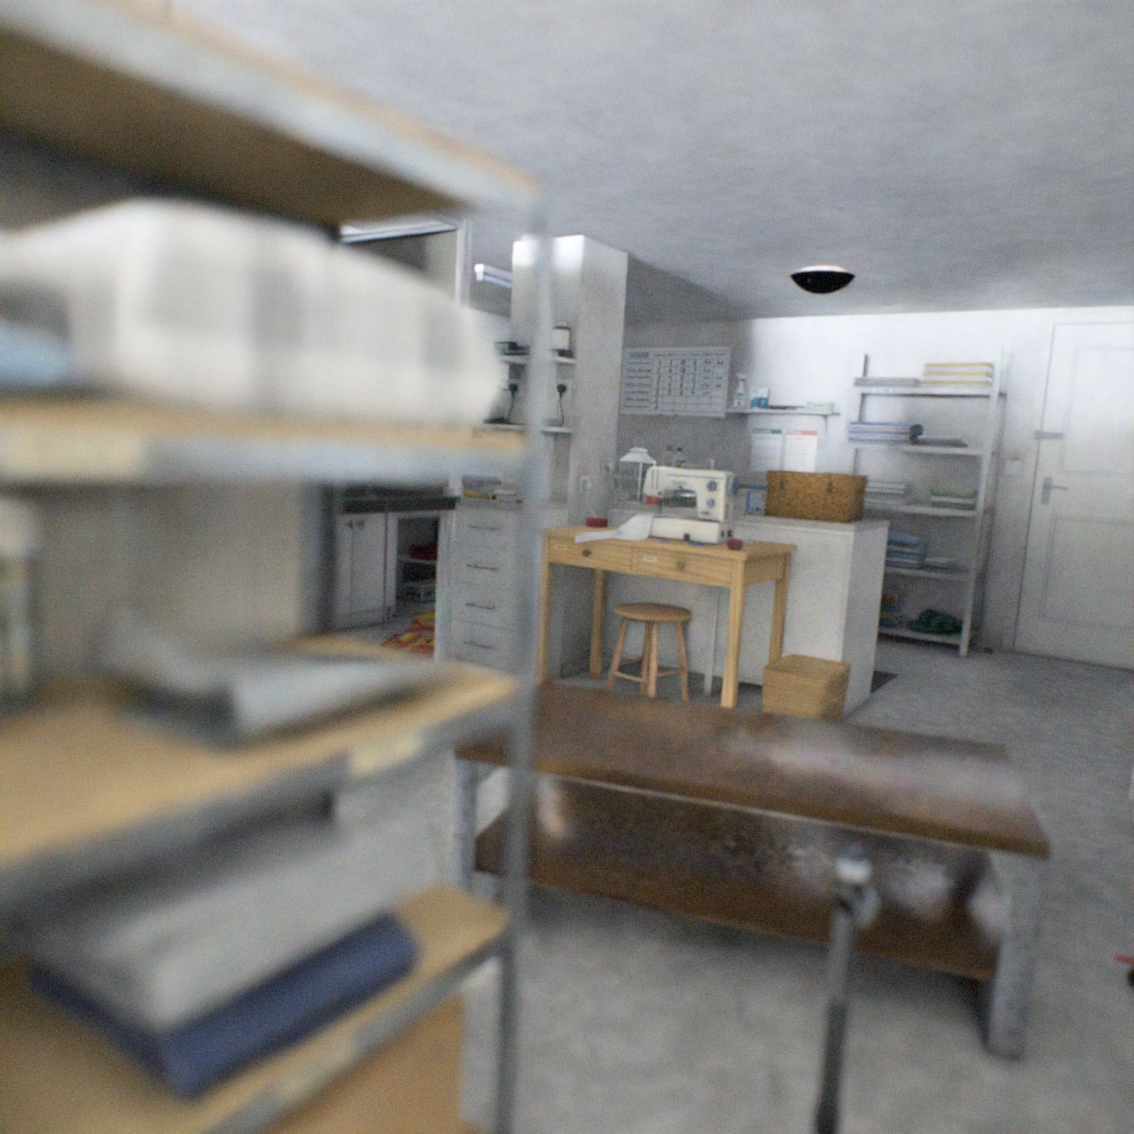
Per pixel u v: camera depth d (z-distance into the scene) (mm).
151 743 804
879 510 5879
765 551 3485
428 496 3043
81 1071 812
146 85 730
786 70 2194
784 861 2133
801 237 3852
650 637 3916
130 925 854
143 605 1065
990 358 5431
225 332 714
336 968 898
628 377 6829
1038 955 2083
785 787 1842
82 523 994
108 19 588
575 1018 1763
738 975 1938
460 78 2350
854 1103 1572
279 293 754
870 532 3910
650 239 4039
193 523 1106
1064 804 3038
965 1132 1517
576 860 2080
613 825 2283
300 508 1240
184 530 1097
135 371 663
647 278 4966
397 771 3008
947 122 2471
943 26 1931
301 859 1000
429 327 905
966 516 5585
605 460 4393
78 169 933
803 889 2000
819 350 6009
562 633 4286
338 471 796
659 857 2118
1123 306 5029
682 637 3783
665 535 3695
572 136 2746
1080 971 2026
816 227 3671
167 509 1075
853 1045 1727
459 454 926
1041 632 5406
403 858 960
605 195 3371
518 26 2039
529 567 1045
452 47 2167
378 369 855
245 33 2152
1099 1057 1731
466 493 4115
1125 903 2359
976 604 5597
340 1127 947
